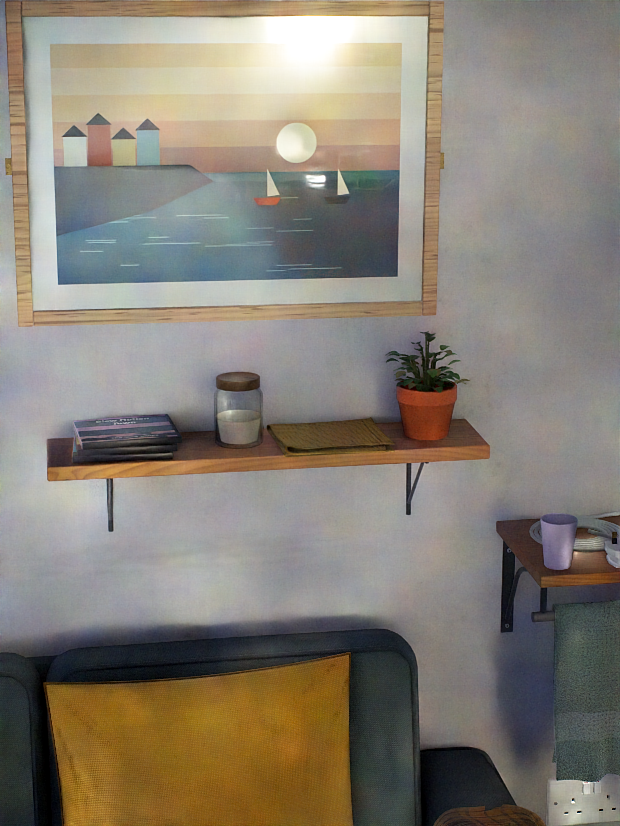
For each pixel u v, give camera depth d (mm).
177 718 2278
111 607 2583
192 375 2507
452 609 2673
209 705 2294
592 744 2530
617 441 2641
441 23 2409
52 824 2422
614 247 2556
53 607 2569
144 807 2249
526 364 2584
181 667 2397
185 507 2559
